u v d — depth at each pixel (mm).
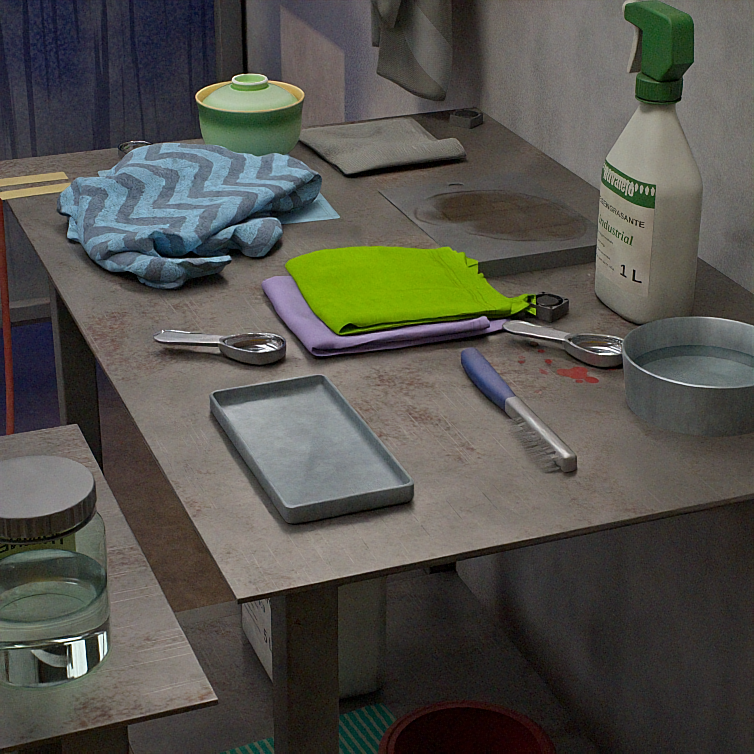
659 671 1952
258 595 1166
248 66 3071
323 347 1491
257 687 2082
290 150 1941
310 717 1289
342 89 2632
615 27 1817
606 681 2086
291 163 1814
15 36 2930
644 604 1960
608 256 1574
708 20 1648
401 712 2039
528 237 1752
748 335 1455
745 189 1633
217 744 1984
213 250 1706
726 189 1664
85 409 2028
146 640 1205
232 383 1454
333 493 1280
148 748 1978
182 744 1984
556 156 1992
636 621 1986
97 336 1538
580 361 1495
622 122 1835
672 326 1467
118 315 1579
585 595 2103
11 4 2907
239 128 1891
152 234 1640
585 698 2150
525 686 2086
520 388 1448
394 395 1435
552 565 2180
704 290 1636
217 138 1908
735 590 1766
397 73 2112
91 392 2022
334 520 1253
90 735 1181
